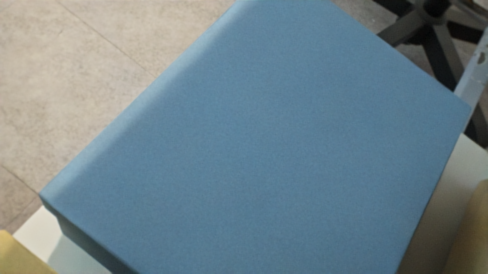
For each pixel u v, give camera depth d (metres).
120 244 0.332
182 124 0.386
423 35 0.991
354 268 0.374
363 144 0.428
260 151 0.395
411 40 1.012
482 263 0.499
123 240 0.334
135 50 0.894
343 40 0.476
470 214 0.553
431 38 0.973
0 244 0.311
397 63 0.484
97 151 0.356
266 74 0.431
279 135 0.407
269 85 0.427
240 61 0.429
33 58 0.829
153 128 0.377
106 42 0.884
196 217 0.356
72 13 0.891
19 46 0.831
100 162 0.353
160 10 0.950
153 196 0.354
